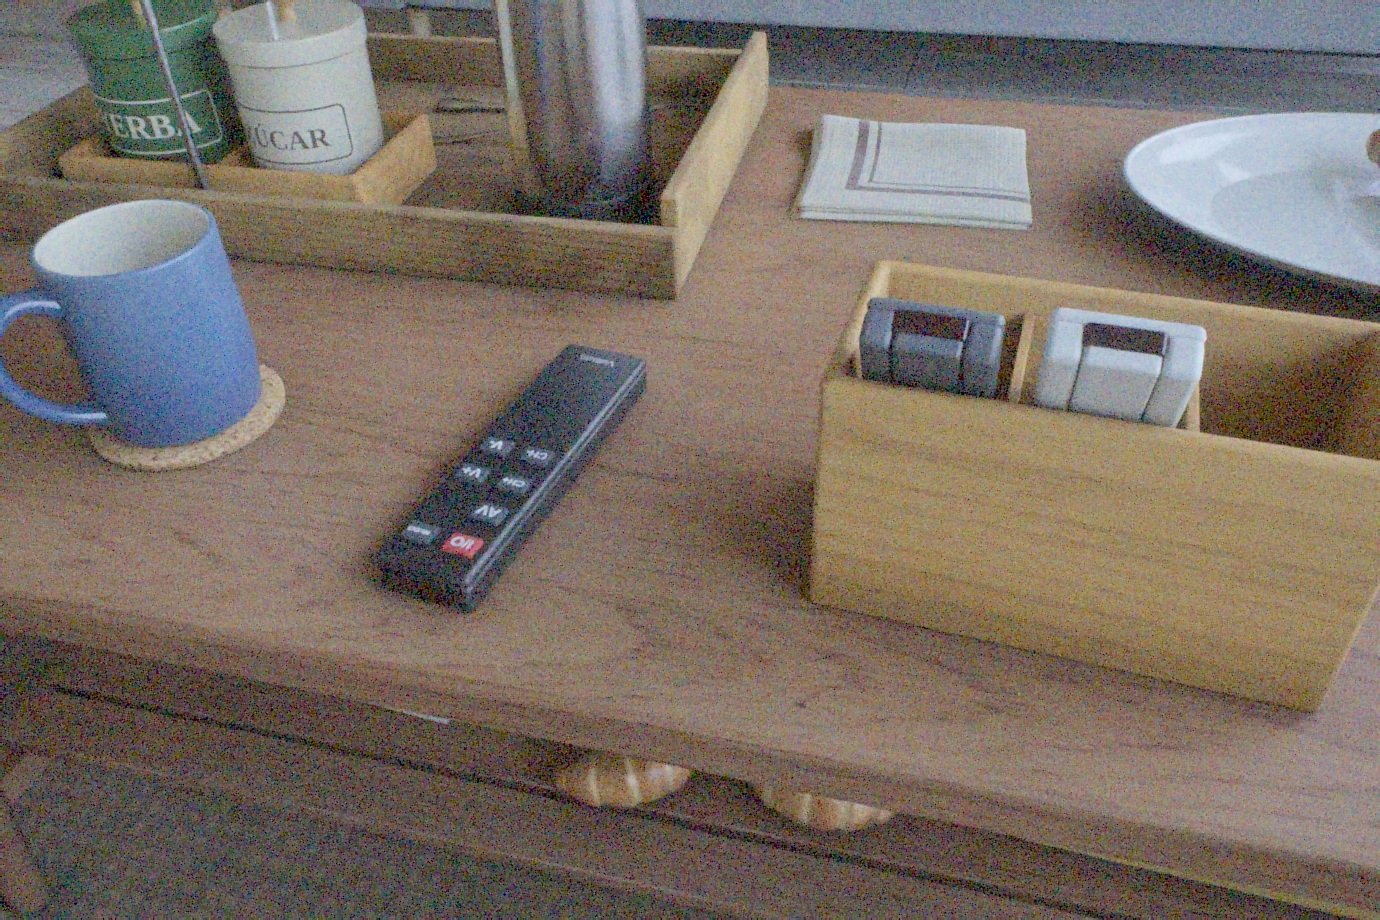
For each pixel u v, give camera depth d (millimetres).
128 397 525
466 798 728
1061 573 409
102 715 792
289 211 680
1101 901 659
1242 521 371
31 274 706
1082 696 419
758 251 700
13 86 2231
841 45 2272
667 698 424
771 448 543
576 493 521
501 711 435
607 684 431
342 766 751
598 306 654
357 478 535
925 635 445
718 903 667
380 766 750
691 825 716
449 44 910
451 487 497
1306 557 371
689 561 483
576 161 679
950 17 1760
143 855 858
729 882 676
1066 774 393
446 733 770
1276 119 762
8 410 589
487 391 589
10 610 484
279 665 456
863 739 407
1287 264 609
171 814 886
